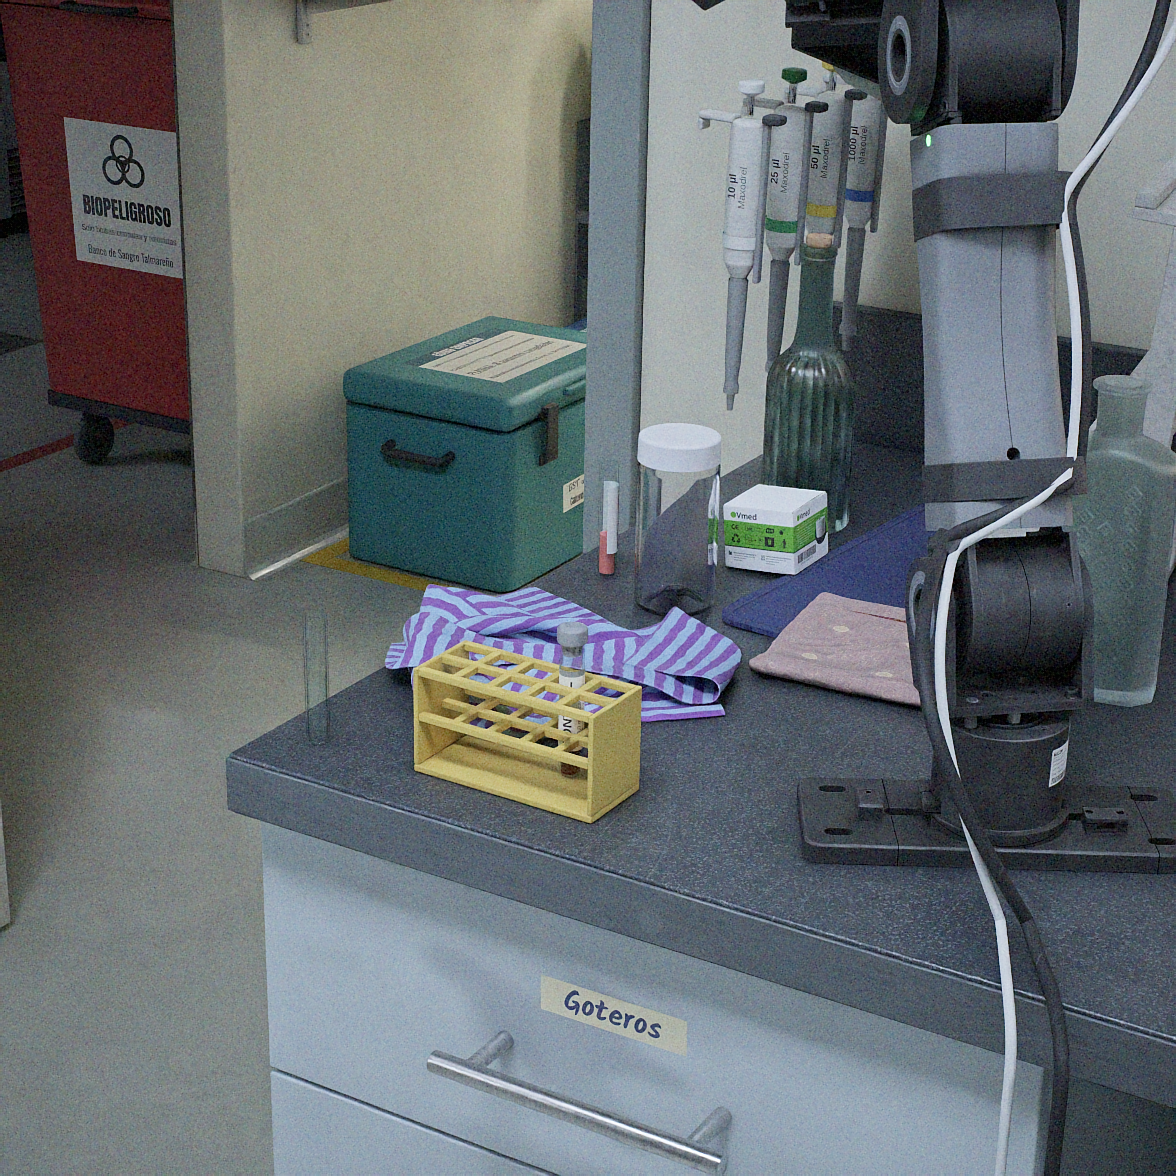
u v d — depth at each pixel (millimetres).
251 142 3730
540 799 1171
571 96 4538
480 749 1224
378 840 1184
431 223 4213
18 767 3253
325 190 3923
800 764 1223
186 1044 2604
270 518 3971
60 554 4039
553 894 1134
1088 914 1079
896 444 1732
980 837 1020
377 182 4046
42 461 4511
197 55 3656
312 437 4033
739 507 1473
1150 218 1277
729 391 1526
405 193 4124
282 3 3726
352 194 3990
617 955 1156
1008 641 1097
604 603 1431
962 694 1116
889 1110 1098
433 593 1355
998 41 1083
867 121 1608
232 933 2835
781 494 1491
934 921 1070
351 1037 1273
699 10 1727
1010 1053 992
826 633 1369
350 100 3932
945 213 1095
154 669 3581
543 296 4600
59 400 4399
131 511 4252
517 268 4496
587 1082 1193
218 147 3691
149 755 3296
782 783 1201
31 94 4154
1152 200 1273
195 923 2856
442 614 1346
